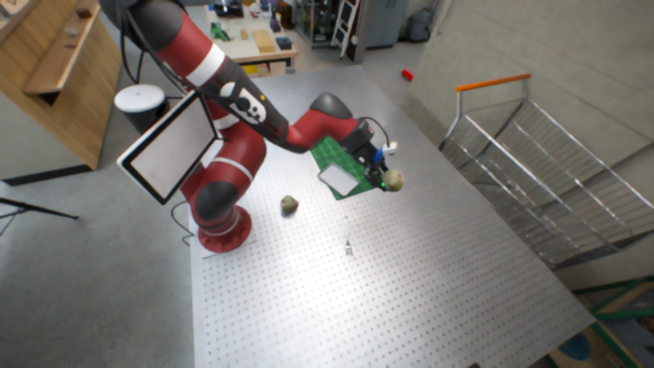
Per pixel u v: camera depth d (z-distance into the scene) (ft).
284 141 1.893
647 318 3.016
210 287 2.606
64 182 5.942
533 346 2.482
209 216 2.106
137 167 1.417
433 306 2.647
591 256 3.202
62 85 4.826
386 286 2.742
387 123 4.625
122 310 4.363
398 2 10.378
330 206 3.390
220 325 2.397
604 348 4.117
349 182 3.631
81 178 6.049
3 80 4.321
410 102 7.697
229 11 6.471
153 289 4.607
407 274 2.844
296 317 2.486
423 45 12.713
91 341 4.061
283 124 1.890
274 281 2.689
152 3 1.140
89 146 6.115
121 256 4.944
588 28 3.627
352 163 3.891
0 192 5.655
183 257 5.017
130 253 4.994
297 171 3.713
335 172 3.735
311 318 2.490
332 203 3.392
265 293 2.607
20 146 5.128
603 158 3.827
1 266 4.681
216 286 2.616
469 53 5.448
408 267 2.898
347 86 5.374
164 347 4.075
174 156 1.698
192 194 2.090
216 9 6.326
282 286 2.663
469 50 5.430
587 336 4.210
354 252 2.966
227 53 5.354
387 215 3.333
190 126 1.790
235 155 2.140
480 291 2.784
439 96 6.546
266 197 3.376
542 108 4.412
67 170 5.945
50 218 5.345
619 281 4.209
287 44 5.552
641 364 3.012
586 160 4.024
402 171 3.871
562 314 2.695
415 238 3.145
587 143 3.958
